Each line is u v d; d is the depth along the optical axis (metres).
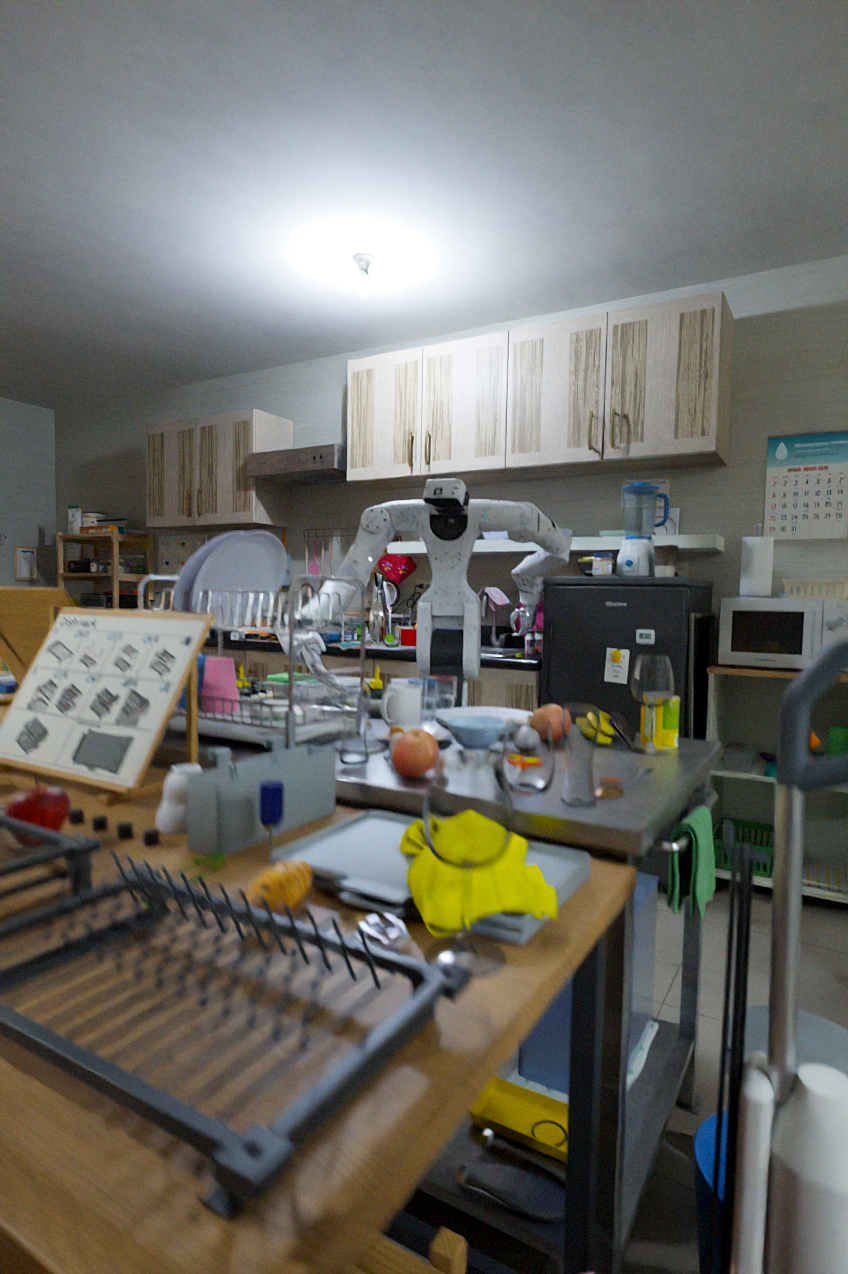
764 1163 0.691
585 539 3.052
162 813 0.993
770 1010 0.710
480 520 2.198
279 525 4.079
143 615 1.315
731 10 1.608
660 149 2.106
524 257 2.786
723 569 2.993
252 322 3.505
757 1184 0.693
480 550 3.307
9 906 0.750
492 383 3.141
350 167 2.224
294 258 2.832
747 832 2.944
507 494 3.475
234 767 0.988
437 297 3.172
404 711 1.570
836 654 0.662
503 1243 1.202
